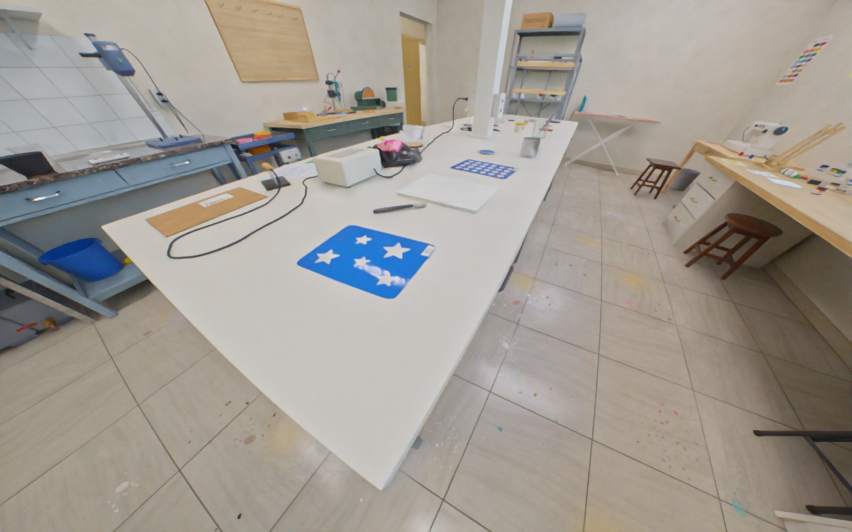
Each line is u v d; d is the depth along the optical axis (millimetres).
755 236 1331
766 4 1915
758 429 822
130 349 1081
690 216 1765
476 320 286
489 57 912
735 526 618
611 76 2852
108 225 471
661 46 2450
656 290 1463
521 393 976
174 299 302
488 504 688
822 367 1013
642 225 2161
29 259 1172
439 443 829
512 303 1386
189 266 359
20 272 900
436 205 531
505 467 767
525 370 1059
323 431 189
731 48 2200
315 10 1942
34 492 648
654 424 858
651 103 2833
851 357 1011
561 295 1434
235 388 962
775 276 1538
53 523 598
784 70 2075
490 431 861
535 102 3491
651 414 888
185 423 841
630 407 913
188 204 546
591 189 2870
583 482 726
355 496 700
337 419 197
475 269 361
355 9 2240
